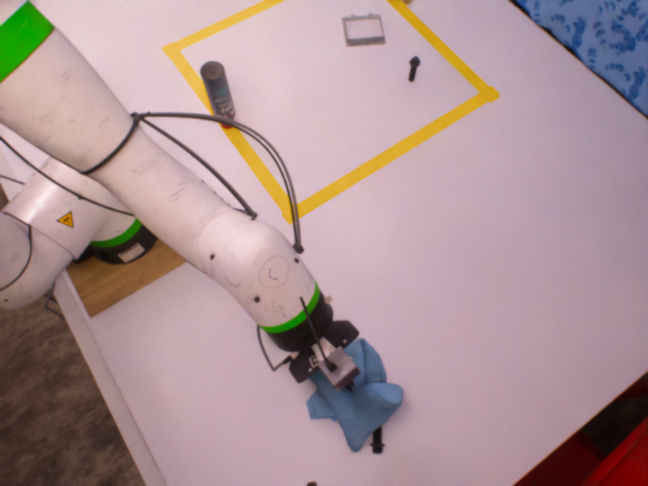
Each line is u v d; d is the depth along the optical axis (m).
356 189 1.080
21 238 0.718
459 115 1.160
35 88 0.511
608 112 1.164
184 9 1.303
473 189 1.079
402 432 0.878
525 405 0.896
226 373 0.920
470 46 1.249
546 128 1.145
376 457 0.861
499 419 0.886
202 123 1.152
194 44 1.253
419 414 0.890
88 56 1.237
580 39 1.212
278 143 1.129
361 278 0.996
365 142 1.130
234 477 0.849
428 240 1.030
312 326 0.635
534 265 1.007
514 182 1.087
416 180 1.089
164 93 1.189
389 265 1.007
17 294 0.748
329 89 1.193
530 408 0.894
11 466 1.567
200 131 1.143
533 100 1.179
